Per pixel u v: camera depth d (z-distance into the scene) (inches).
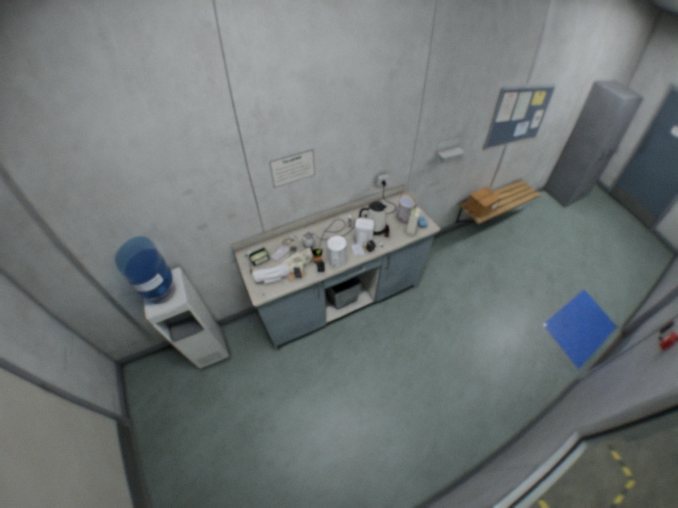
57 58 34.74
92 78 40.62
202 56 48.53
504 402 92.46
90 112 44.49
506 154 119.21
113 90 44.28
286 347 107.11
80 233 59.72
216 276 93.35
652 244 137.86
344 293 103.69
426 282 123.94
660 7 86.83
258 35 50.39
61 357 66.73
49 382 57.50
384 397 95.90
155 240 72.90
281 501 75.38
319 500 75.88
